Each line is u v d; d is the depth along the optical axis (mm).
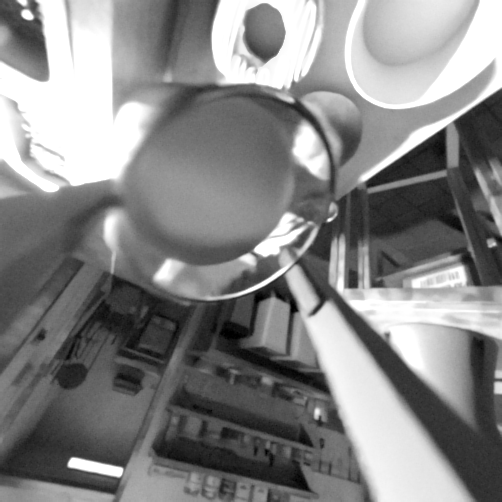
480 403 462
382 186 1203
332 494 2835
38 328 1672
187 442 2175
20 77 217
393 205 1444
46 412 4640
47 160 334
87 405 4950
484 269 762
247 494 2277
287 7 188
